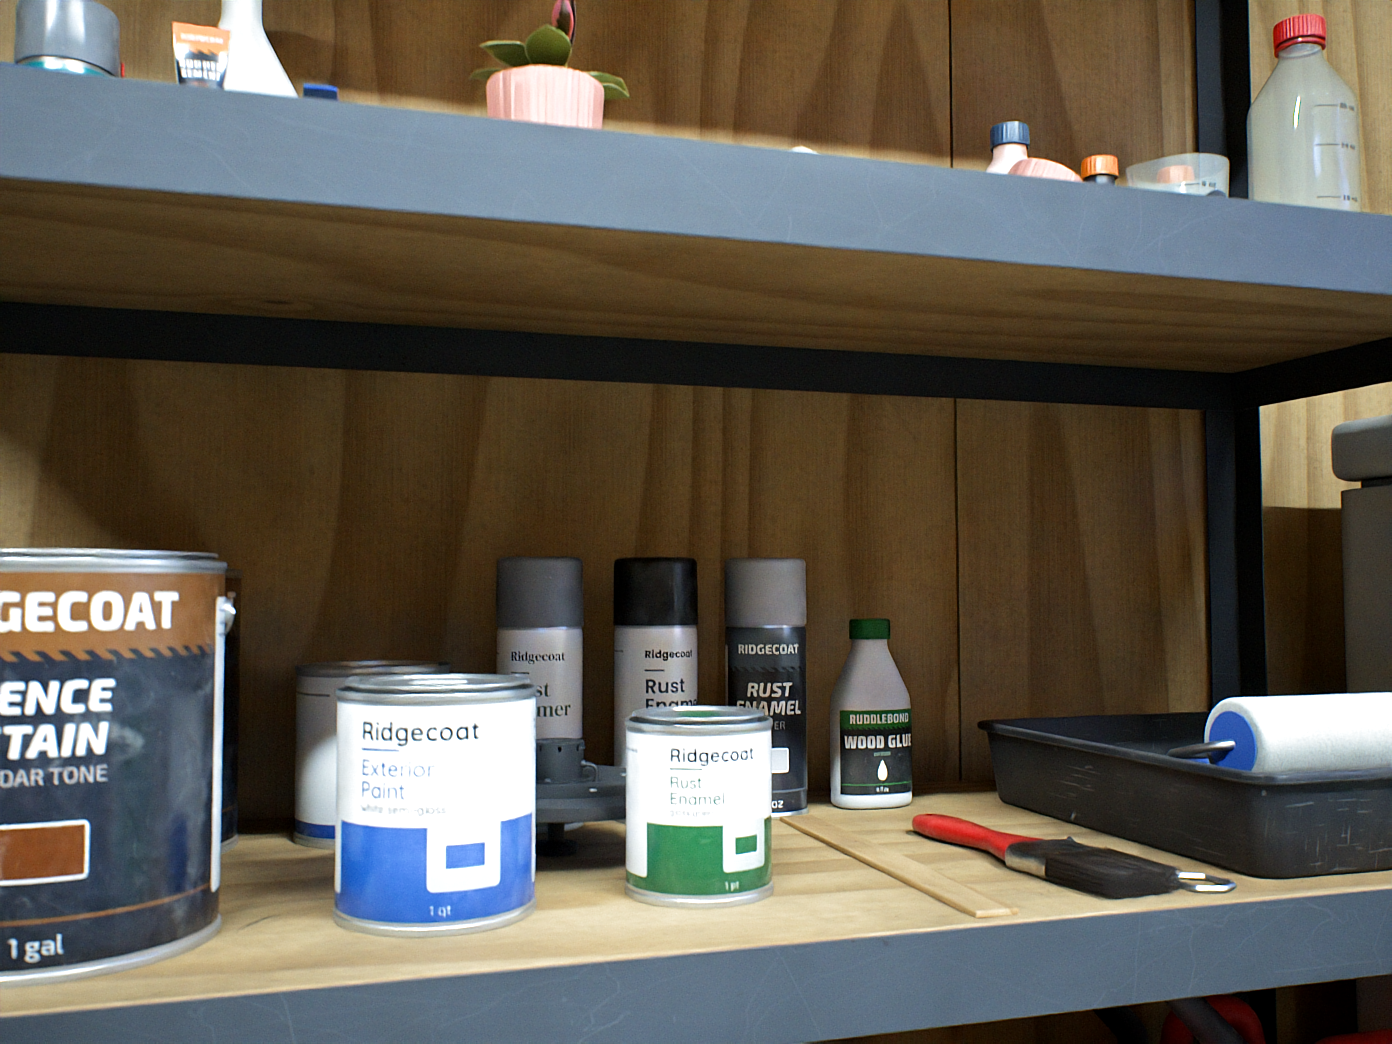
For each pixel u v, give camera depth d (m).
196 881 0.629
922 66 1.206
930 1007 0.655
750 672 0.983
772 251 0.814
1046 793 0.976
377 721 0.655
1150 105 1.282
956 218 0.685
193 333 0.989
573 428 1.086
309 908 0.704
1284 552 1.302
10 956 0.565
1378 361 1.110
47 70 0.554
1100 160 1.124
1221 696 1.260
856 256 0.827
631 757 0.730
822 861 0.822
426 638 1.039
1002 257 0.692
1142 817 0.866
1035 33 1.246
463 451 1.057
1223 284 0.906
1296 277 0.751
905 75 1.200
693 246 0.802
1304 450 1.317
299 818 0.884
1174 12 1.297
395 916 0.647
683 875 0.703
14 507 0.954
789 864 0.814
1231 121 1.293
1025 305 0.971
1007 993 0.669
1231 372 1.275
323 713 0.872
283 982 0.571
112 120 0.560
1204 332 1.076
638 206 0.631
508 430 1.069
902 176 0.676
